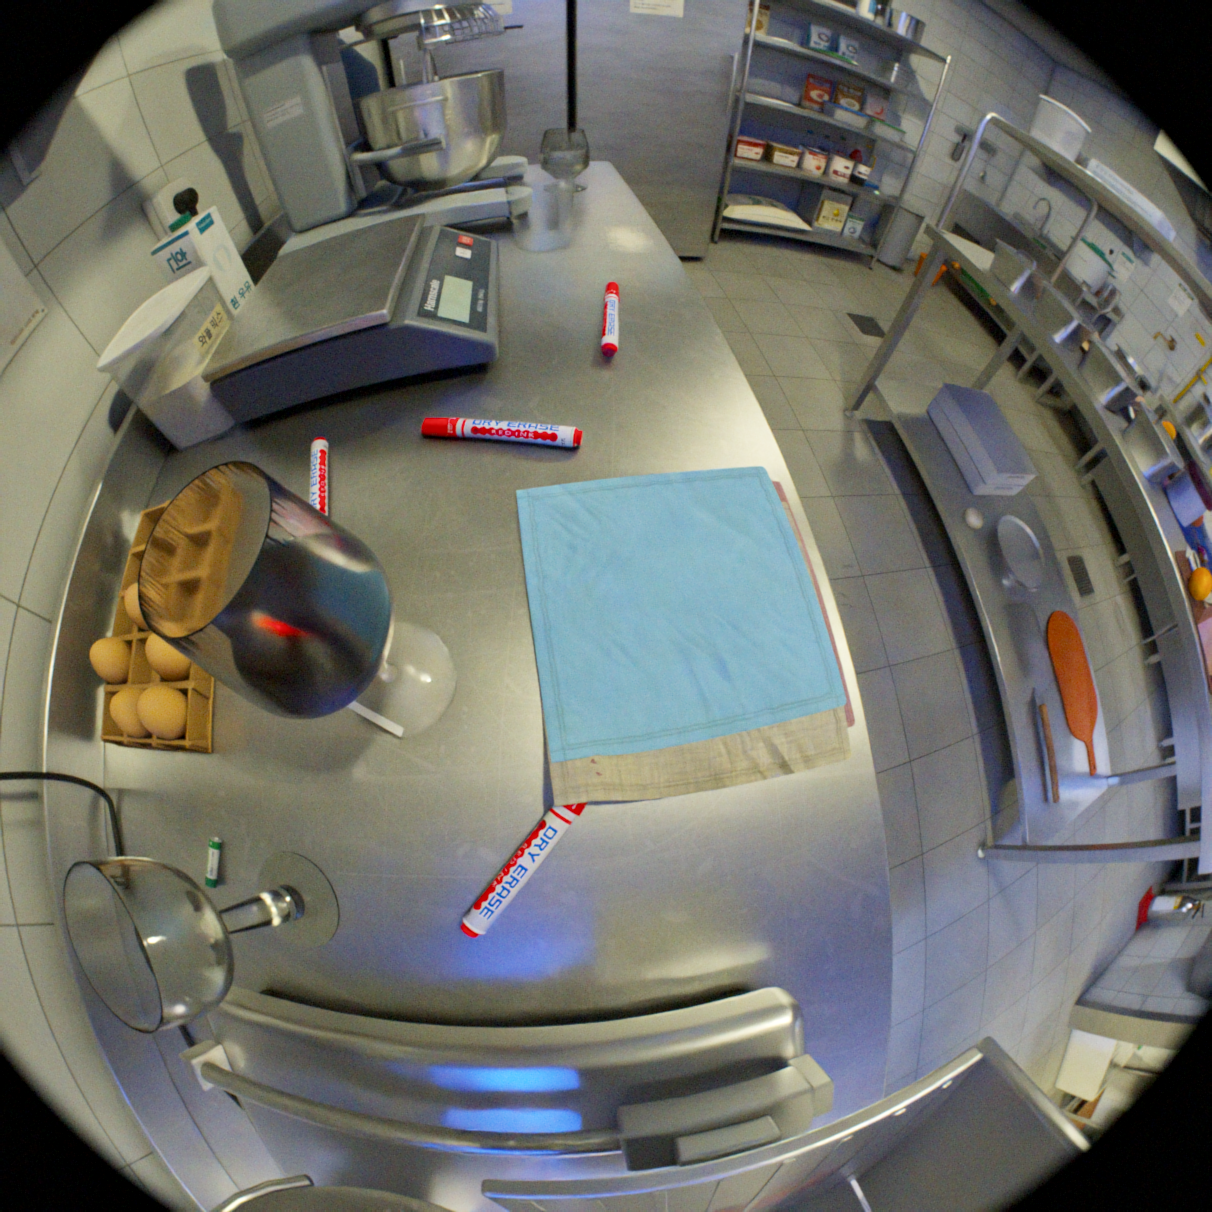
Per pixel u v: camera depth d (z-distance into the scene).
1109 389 0.467
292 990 0.205
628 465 0.363
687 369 0.410
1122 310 1.014
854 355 1.730
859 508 1.398
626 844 0.261
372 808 0.265
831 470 1.454
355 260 0.356
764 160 1.636
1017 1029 0.617
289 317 0.319
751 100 1.185
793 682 0.295
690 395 0.396
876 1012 0.200
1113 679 1.140
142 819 0.241
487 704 0.294
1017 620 1.036
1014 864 0.921
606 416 0.383
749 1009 0.179
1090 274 1.003
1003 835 0.968
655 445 0.372
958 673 1.182
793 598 0.318
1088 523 1.456
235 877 0.236
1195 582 0.309
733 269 1.973
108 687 0.258
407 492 0.354
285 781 0.268
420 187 0.515
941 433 1.293
